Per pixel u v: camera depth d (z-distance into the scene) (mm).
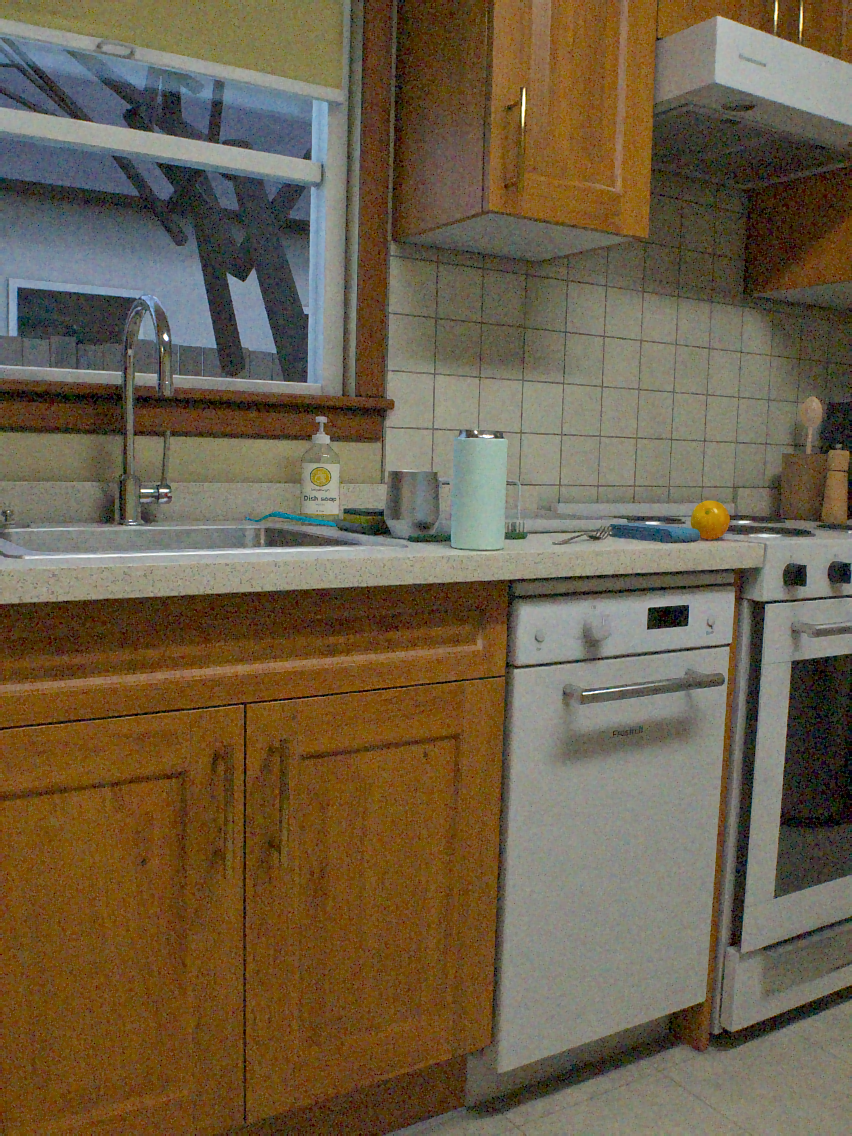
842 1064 1805
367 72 1909
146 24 1729
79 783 1210
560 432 2247
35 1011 1209
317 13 1885
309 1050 1418
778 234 2401
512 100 1721
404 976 1482
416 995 1497
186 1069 1323
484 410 2138
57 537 1610
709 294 2433
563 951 1620
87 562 1176
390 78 1935
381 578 1339
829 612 1806
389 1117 1575
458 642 1475
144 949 1273
